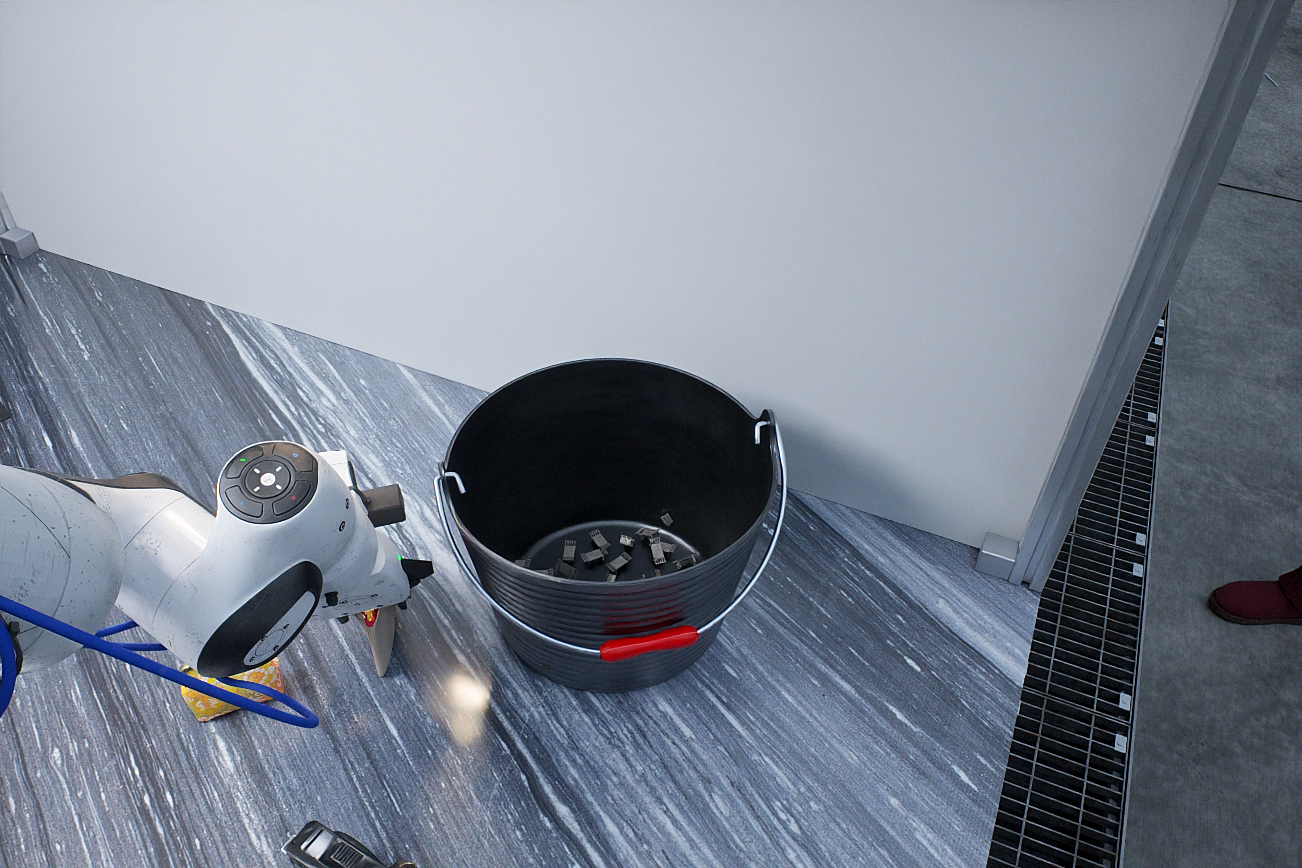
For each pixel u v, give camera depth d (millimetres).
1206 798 1906
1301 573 2175
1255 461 2635
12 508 478
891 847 947
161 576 724
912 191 991
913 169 977
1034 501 1158
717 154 1056
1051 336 1024
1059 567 2365
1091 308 987
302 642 1105
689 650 1044
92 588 527
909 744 1030
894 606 1165
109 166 1483
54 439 1339
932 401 1133
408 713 1042
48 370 1449
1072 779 1939
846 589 1182
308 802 965
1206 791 1917
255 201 1396
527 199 1197
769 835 953
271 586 733
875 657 1111
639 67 1032
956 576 1202
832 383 1175
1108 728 2223
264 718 1032
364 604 961
